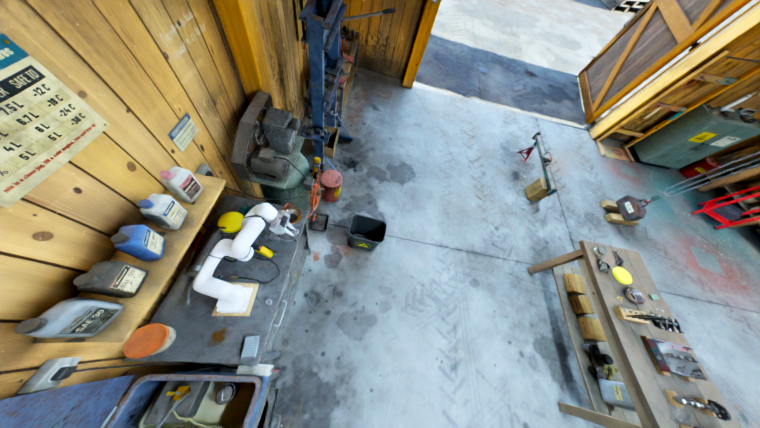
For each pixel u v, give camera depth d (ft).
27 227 2.745
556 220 12.026
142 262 3.590
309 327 7.377
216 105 4.960
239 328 4.601
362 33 12.742
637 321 6.962
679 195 15.188
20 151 2.581
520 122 15.352
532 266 10.044
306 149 10.476
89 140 3.015
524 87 17.486
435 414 7.138
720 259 13.182
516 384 8.049
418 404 7.144
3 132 2.480
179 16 3.870
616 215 12.679
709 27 12.596
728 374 10.140
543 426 7.707
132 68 3.320
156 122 3.741
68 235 3.049
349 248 8.842
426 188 11.047
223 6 4.465
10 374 3.035
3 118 2.466
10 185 2.576
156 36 3.561
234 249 3.923
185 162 4.431
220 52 4.814
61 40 2.725
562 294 8.943
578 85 19.394
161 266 3.612
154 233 3.507
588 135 16.367
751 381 10.227
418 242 9.637
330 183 8.602
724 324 11.245
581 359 7.966
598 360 8.027
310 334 7.299
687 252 12.952
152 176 3.877
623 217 12.671
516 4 24.282
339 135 11.143
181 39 3.956
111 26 3.085
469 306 8.892
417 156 11.867
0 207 2.567
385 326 7.893
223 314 4.623
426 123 13.199
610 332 7.064
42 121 2.661
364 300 8.115
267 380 4.985
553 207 12.414
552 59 20.567
